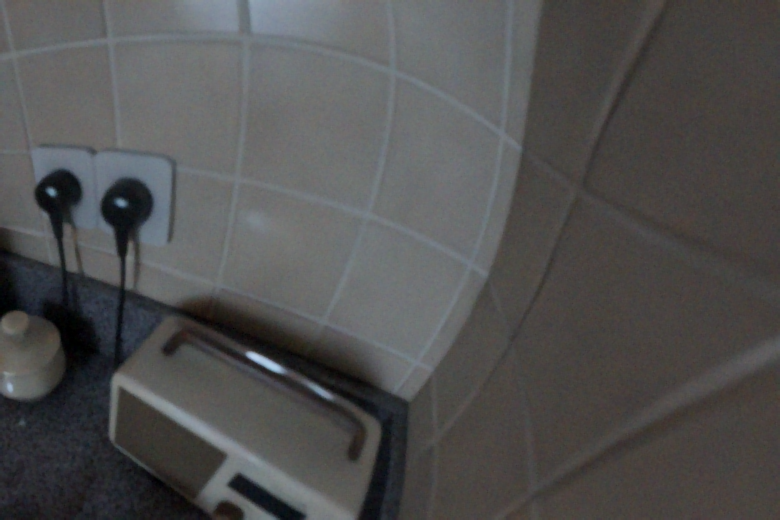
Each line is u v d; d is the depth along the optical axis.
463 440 0.070
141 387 0.227
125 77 0.214
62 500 0.292
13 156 0.344
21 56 0.257
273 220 0.202
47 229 0.381
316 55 0.116
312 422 0.168
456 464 0.069
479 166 0.054
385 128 0.108
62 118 0.275
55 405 0.376
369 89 0.102
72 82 0.245
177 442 0.221
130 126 0.238
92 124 0.260
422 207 0.109
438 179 0.090
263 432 0.176
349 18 0.083
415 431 0.138
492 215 0.056
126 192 0.245
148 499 0.274
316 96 0.132
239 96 0.169
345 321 0.194
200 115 0.196
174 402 0.210
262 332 0.260
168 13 0.161
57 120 0.280
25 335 0.354
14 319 0.340
